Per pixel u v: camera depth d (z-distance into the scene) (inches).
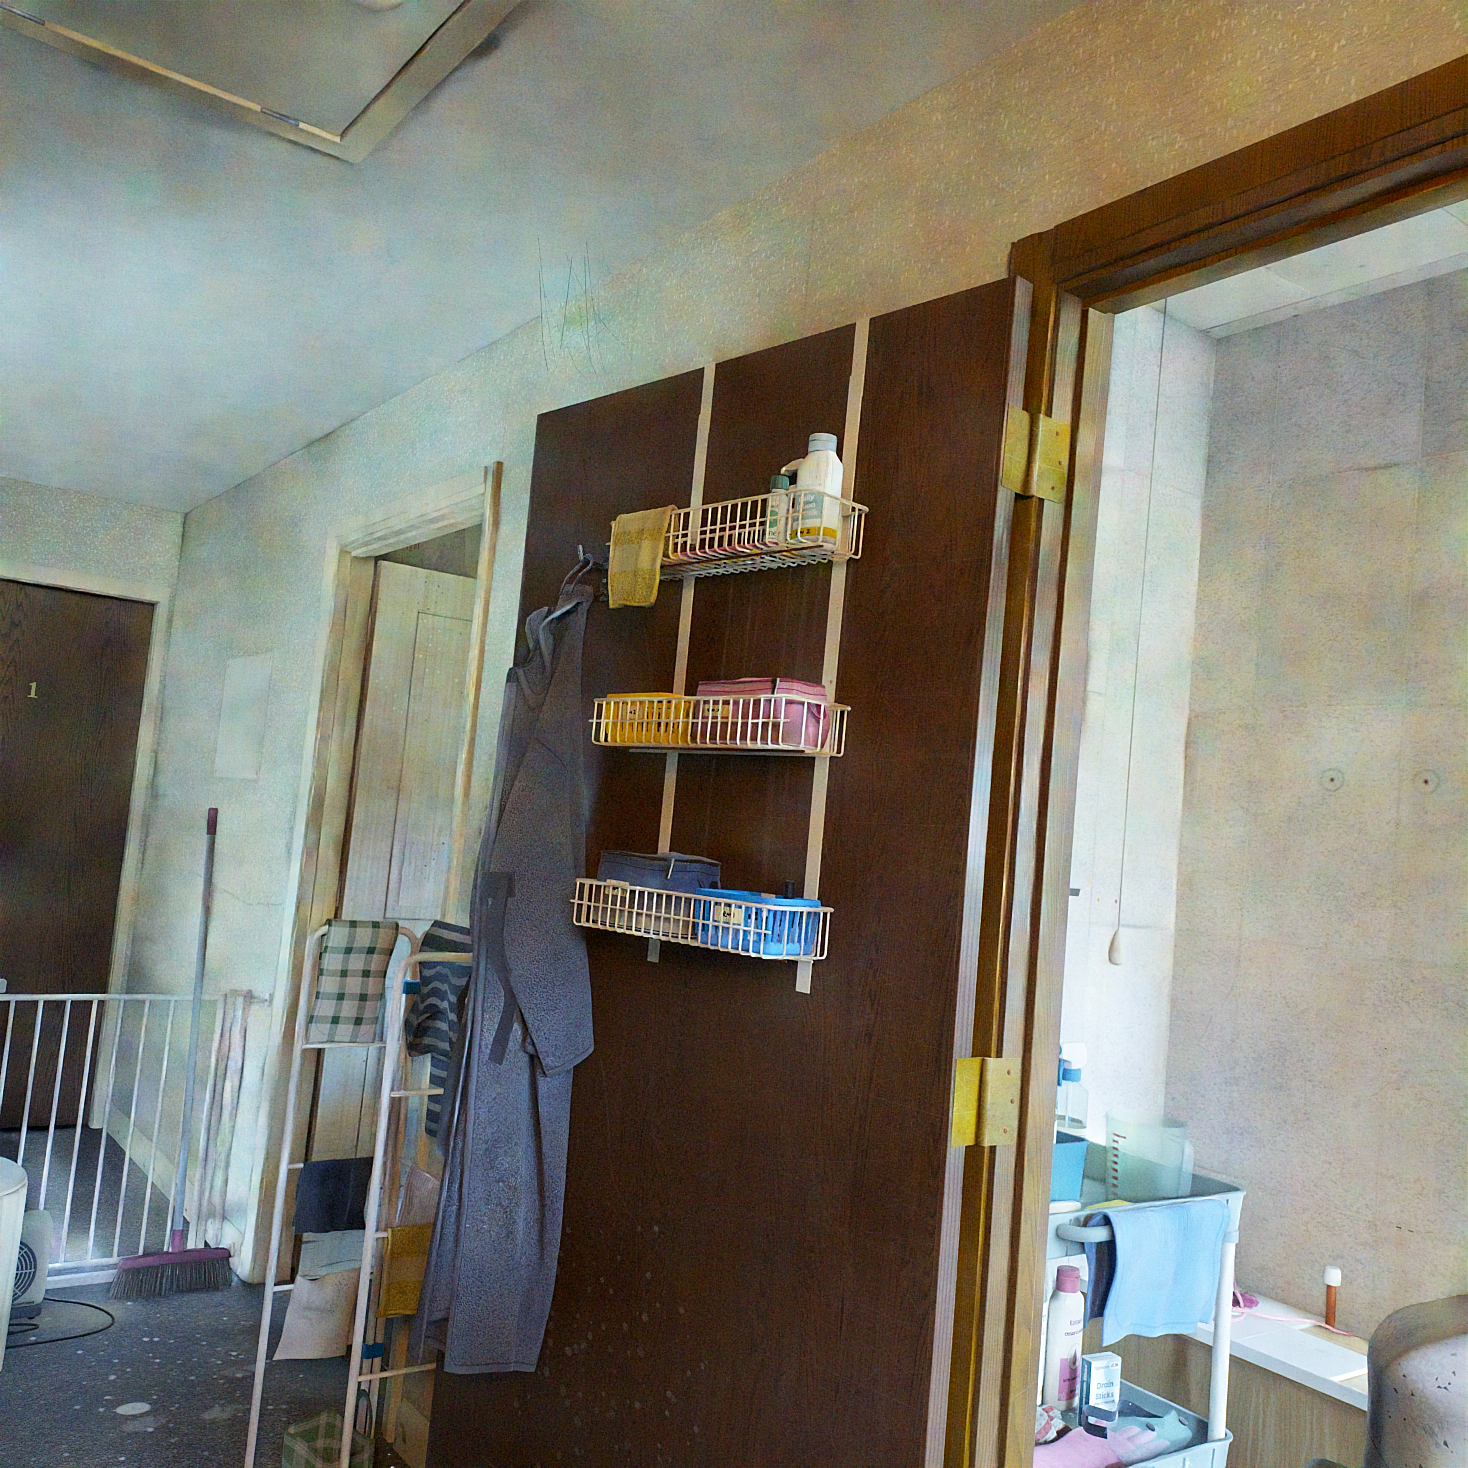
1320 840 92.46
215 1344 125.86
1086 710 95.50
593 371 103.56
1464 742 85.51
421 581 150.87
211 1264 139.80
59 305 121.39
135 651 205.06
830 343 71.56
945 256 72.06
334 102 81.38
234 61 77.92
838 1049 65.57
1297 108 55.63
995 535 62.40
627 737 73.35
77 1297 134.41
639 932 71.44
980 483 63.24
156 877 195.85
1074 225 63.92
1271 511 98.39
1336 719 92.52
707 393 78.34
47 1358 119.93
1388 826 88.80
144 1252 148.85
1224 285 94.76
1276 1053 93.34
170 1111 175.08
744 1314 68.13
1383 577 91.02
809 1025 67.11
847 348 70.60
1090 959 95.61
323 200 95.22
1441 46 51.00
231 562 182.83
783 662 71.35
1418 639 88.62
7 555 193.69
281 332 122.84
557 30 72.30
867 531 68.06
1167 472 100.85
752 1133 69.11
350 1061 146.20
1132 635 98.48
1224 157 57.46
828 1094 65.72
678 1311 71.56
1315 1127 90.53
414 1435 105.87
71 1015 199.95
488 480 115.73
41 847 197.60
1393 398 91.94
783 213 84.96
